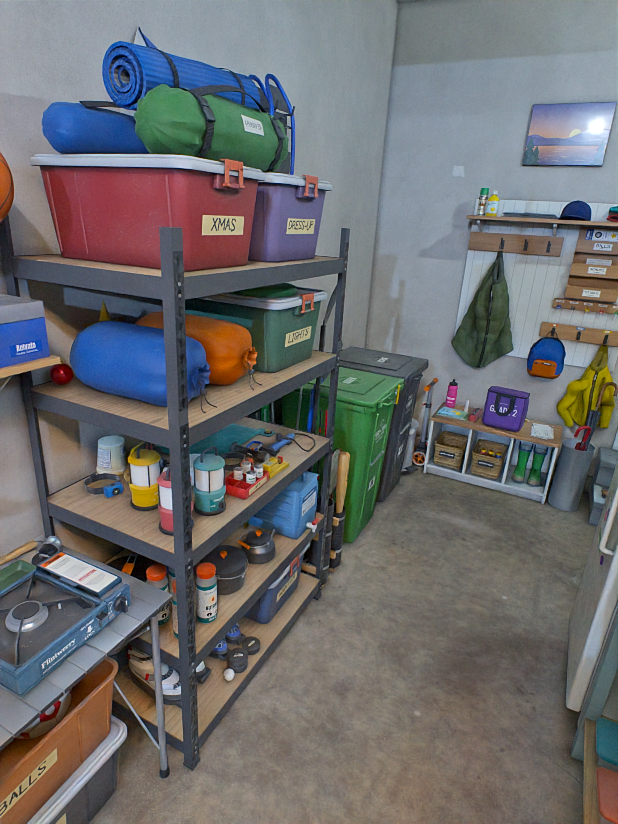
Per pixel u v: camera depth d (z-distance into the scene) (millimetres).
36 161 1346
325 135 2907
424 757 1835
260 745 1844
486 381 3870
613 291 3250
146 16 1688
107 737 1577
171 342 1220
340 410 2688
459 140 3473
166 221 1256
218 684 1954
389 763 1808
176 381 1250
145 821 1597
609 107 3044
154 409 1449
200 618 1734
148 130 1221
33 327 1328
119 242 1347
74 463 1816
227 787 1704
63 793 1414
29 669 1145
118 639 1322
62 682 1195
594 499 3287
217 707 1864
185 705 1654
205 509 1645
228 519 1636
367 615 2474
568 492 3439
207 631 1710
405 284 3931
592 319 3417
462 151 3484
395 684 2116
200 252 1325
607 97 3050
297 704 2006
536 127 3237
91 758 1515
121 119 1365
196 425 1359
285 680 2106
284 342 1823
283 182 1553
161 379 1382
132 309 1904
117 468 1857
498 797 1720
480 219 3370
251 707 1983
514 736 1928
